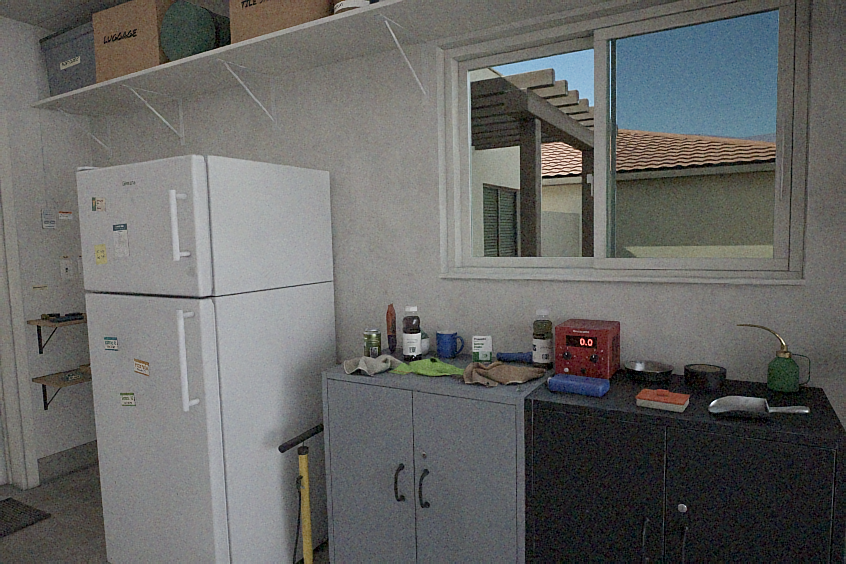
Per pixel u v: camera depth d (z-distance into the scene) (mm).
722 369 1627
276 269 2106
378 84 2243
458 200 2217
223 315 1891
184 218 1813
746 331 1660
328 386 1923
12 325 2955
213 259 1854
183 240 1826
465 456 1672
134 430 2068
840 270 1530
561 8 1824
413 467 1773
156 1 2404
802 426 1275
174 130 2830
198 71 2406
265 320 2062
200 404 1856
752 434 1279
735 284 1664
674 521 1383
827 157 1522
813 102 1527
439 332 2128
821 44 1506
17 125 2961
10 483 3070
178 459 1945
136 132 3073
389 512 1837
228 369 1914
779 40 1610
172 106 2899
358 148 2320
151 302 1944
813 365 1581
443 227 2184
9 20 2912
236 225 1932
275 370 2112
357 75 2290
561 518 1534
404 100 2188
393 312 2187
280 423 2142
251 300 2000
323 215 2340
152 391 1988
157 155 2996
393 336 2178
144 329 1979
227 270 1902
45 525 2640
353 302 2405
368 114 2280
